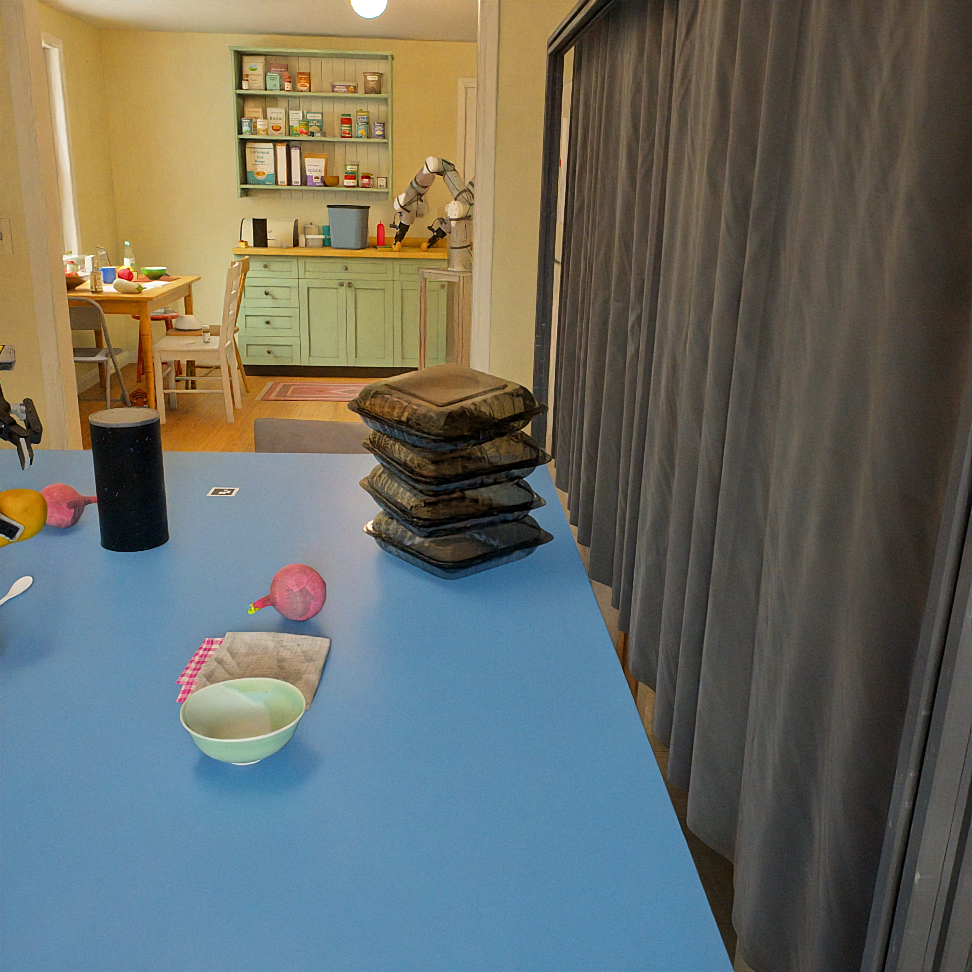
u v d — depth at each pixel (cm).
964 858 38.8
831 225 60.1
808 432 63.1
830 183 60.3
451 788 91.3
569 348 172.7
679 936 74.2
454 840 84.2
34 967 69.6
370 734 99.7
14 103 302.3
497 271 327.1
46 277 319.1
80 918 74.3
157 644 117.3
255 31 658.0
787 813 66.5
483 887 78.7
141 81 678.5
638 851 83.4
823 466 60.9
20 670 110.4
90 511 161.8
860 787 55.5
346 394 649.3
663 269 102.5
